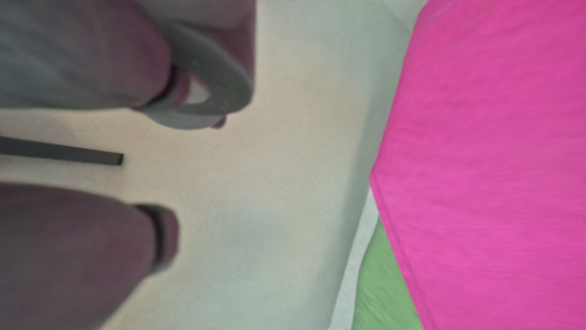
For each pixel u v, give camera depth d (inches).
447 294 5.48
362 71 13.49
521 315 4.30
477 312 4.89
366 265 7.93
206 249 9.55
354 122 13.94
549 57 4.81
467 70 6.32
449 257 5.63
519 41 5.37
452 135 6.28
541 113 4.71
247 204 10.36
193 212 8.91
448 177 6.12
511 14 5.64
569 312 3.81
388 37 14.39
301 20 10.24
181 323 9.50
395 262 6.96
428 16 8.08
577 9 4.60
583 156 4.08
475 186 5.48
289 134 11.06
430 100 7.20
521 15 5.46
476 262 5.12
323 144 12.65
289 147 11.22
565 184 4.19
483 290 4.89
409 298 6.31
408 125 7.73
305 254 13.51
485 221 5.14
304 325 14.80
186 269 9.18
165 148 7.88
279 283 12.63
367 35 13.15
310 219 13.18
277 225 11.72
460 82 6.42
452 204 5.85
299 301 14.01
